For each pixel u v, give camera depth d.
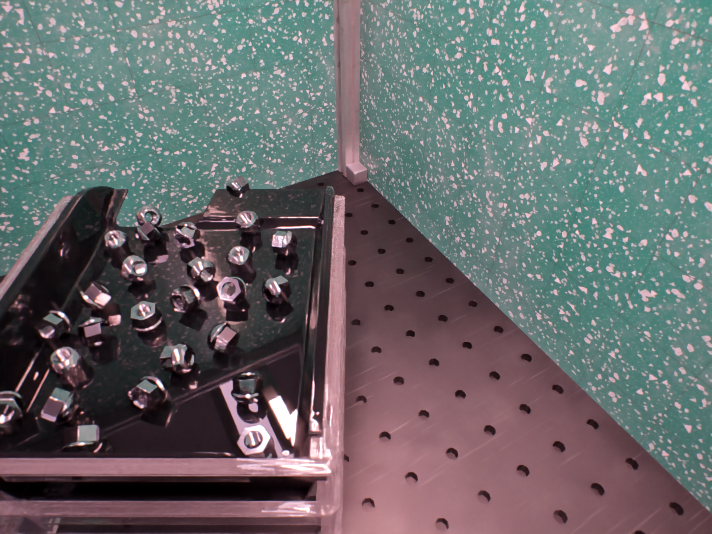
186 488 0.383
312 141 0.823
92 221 0.486
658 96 0.372
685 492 0.479
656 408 0.479
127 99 0.636
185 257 0.475
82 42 0.573
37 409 0.358
